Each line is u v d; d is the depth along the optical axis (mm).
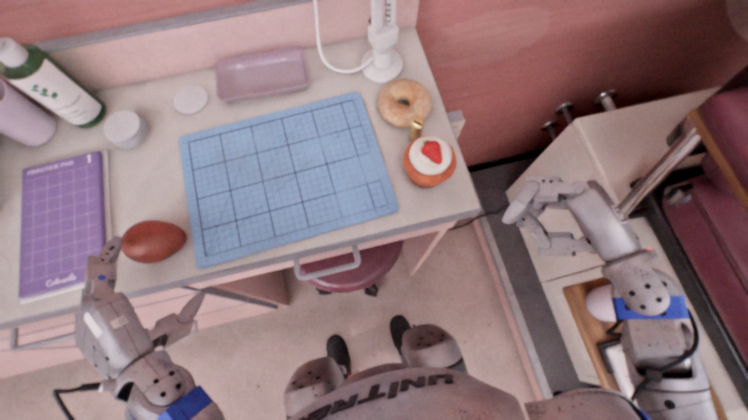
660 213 752
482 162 1392
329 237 519
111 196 543
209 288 698
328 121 577
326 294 1321
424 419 228
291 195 537
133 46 543
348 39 632
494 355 1262
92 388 334
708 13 846
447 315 1307
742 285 606
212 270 505
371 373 560
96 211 521
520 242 1279
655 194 764
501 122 1114
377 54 574
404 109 558
